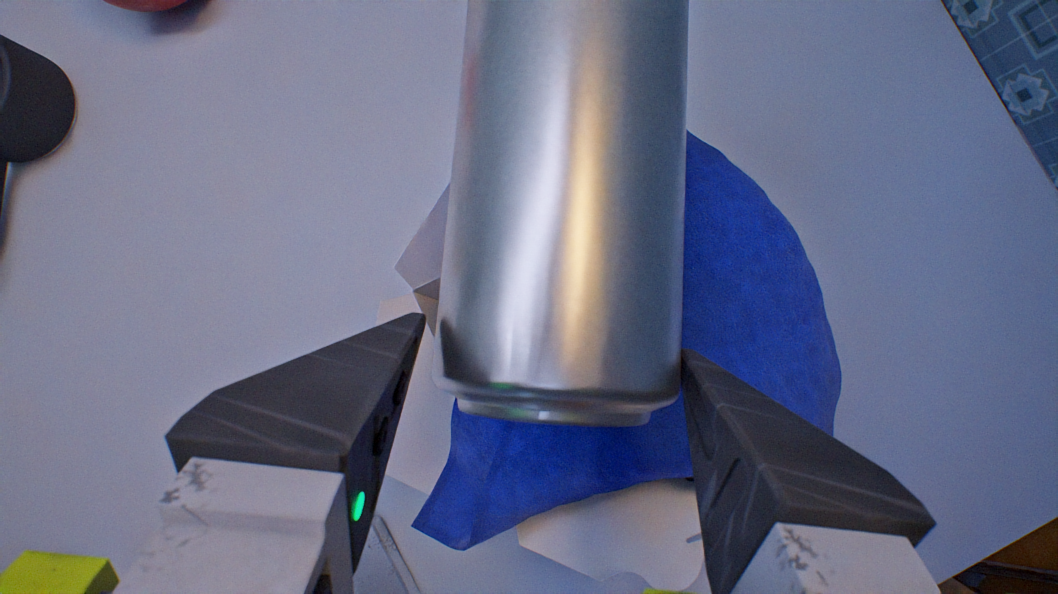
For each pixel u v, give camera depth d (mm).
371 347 110
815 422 185
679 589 195
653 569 205
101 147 337
